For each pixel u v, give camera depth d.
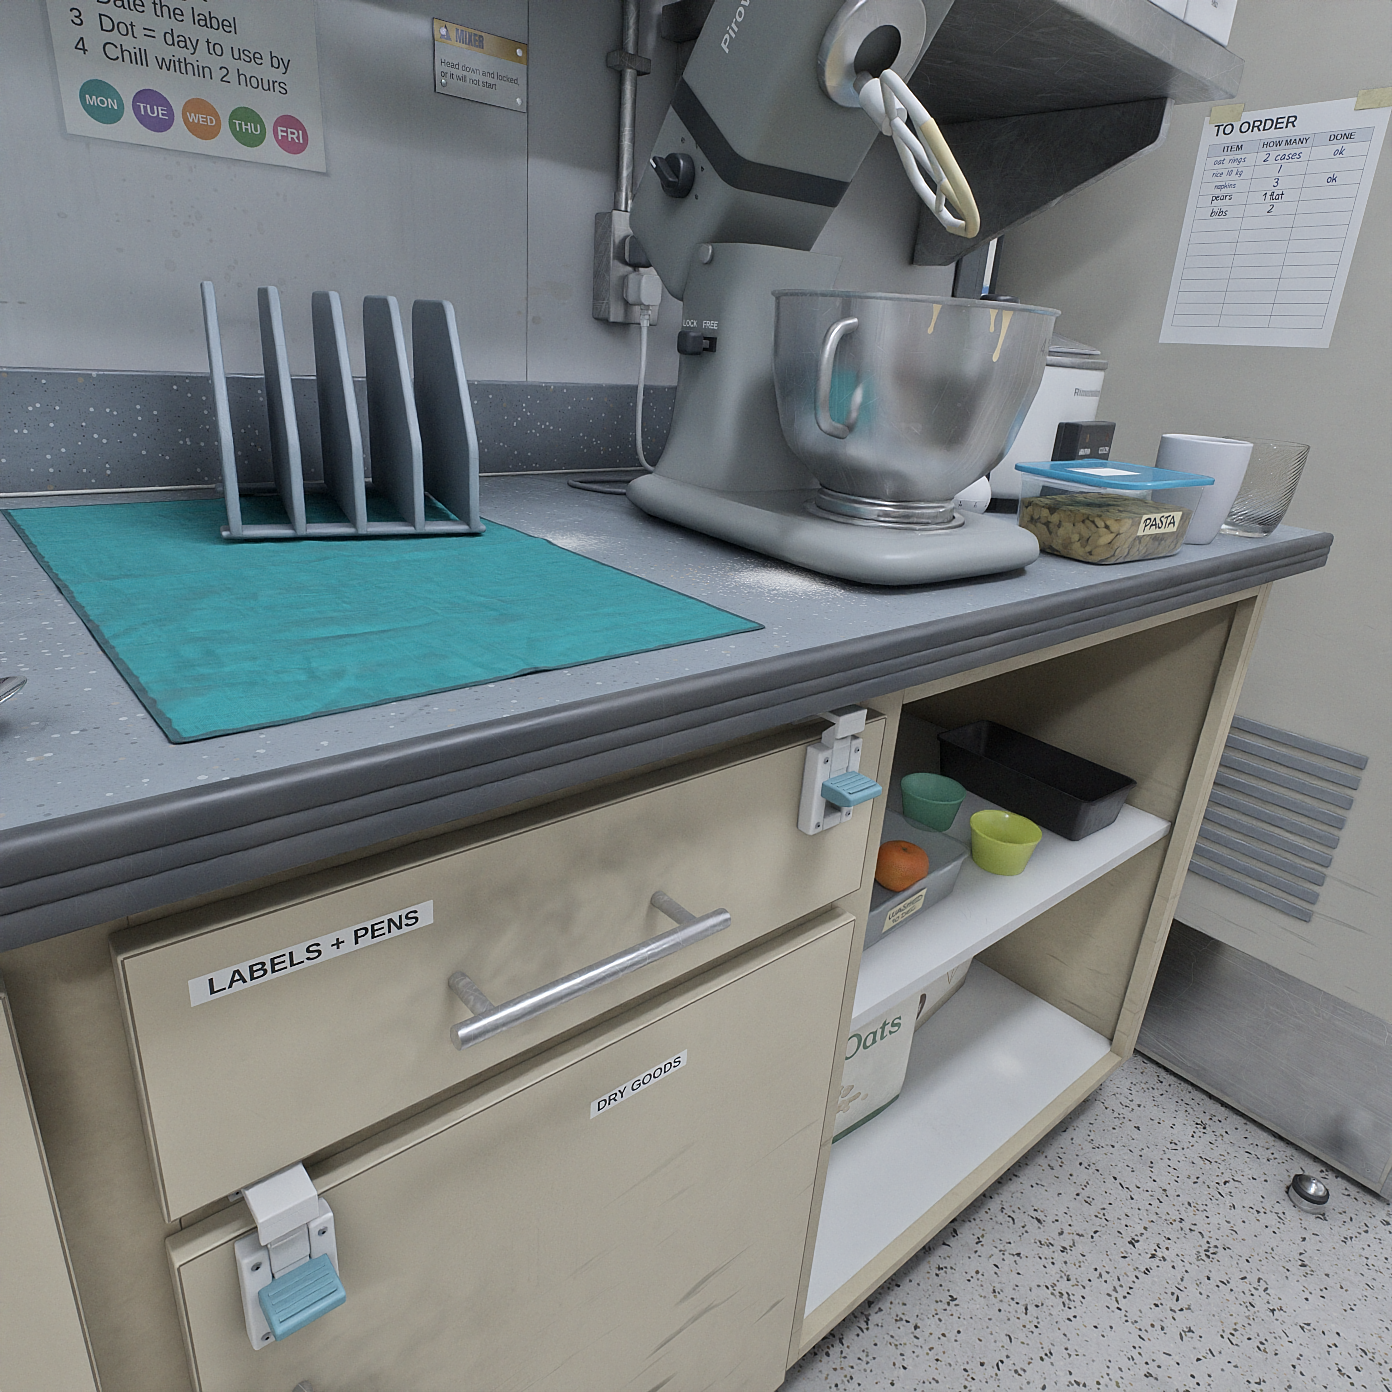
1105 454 1.064
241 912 0.390
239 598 0.550
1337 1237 1.267
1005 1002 1.476
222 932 0.383
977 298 1.513
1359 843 1.261
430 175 0.920
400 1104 0.475
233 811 0.340
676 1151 0.652
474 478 0.720
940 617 0.627
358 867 0.427
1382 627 1.196
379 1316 0.513
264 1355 0.469
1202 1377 1.078
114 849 0.318
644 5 1.007
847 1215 1.096
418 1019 0.465
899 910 0.967
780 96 0.715
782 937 0.680
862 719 0.600
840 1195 1.120
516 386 1.023
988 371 0.643
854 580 0.679
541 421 1.057
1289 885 1.334
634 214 0.871
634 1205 0.640
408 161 0.903
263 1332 0.446
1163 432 1.353
